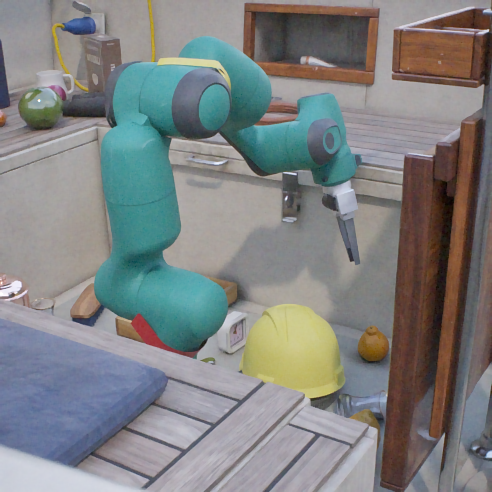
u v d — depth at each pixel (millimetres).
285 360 1554
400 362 1116
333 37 2378
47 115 2010
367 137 1879
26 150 1913
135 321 1308
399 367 1121
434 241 1045
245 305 2035
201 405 879
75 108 2154
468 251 1033
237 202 1944
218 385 915
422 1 1998
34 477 237
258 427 838
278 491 744
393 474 1208
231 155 1873
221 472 773
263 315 1683
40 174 1968
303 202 1838
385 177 1676
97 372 864
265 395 892
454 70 927
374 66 2123
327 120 1493
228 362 1780
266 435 835
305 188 1819
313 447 803
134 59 2563
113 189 1174
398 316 1087
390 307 1826
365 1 2082
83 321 1942
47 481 235
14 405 799
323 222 1831
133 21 2517
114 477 770
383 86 2134
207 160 1918
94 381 848
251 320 1957
